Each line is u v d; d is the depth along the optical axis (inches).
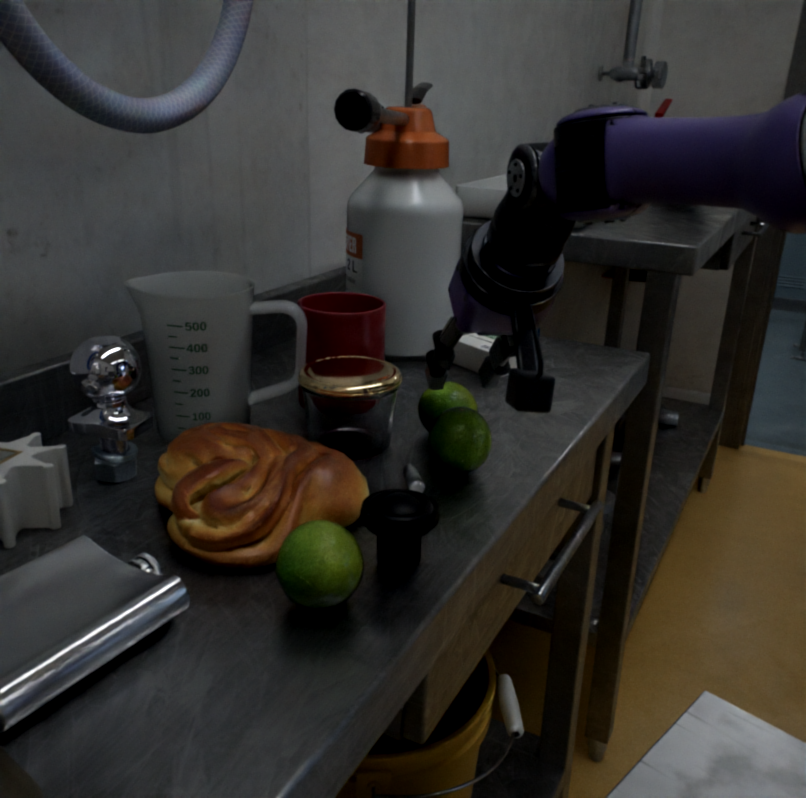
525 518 24.33
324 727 15.48
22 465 21.22
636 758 57.31
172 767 14.51
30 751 14.80
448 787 33.93
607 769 56.28
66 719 15.52
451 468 25.01
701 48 96.34
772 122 13.20
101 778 14.27
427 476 25.50
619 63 89.69
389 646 17.74
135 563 18.95
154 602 17.34
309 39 39.82
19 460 21.47
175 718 15.59
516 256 20.37
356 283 35.53
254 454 22.48
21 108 27.00
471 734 33.90
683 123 15.13
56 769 14.44
